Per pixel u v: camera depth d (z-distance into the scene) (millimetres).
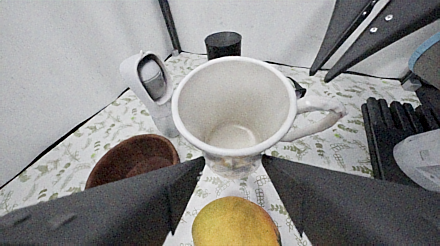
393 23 105
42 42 387
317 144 390
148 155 396
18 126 390
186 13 662
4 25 333
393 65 508
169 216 58
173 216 59
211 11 621
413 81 476
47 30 386
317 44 551
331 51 125
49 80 418
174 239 285
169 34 736
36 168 413
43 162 424
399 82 519
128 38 574
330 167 349
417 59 274
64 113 471
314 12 487
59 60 423
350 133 404
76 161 417
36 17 365
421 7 98
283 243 269
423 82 1714
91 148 442
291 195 61
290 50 602
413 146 278
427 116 370
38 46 383
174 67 716
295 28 542
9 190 377
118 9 524
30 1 350
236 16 604
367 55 117
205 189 340
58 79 433
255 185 337
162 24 709
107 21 502
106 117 525
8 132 378
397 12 104
